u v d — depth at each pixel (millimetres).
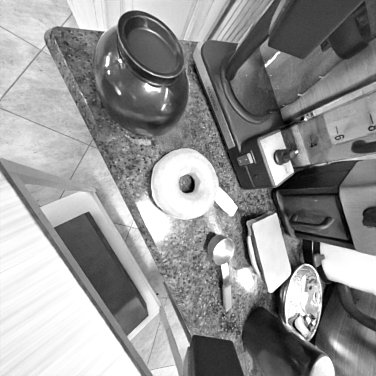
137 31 128
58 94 862
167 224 195
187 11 574
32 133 790
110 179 949
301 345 188
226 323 224
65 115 868
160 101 144
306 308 316
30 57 817
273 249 244
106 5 458
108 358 238
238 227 257
